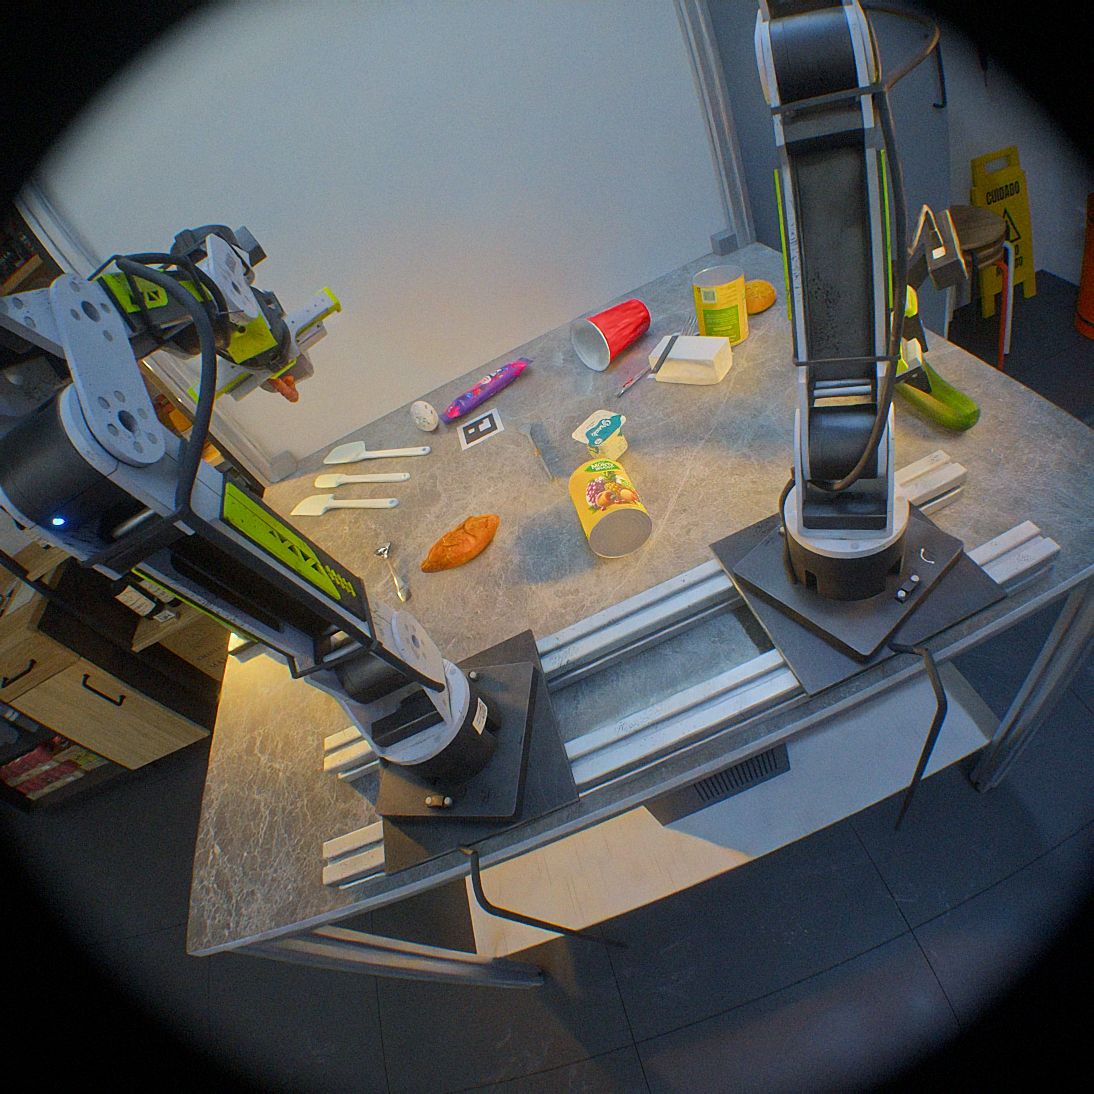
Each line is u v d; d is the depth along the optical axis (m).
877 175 0.318
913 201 1.204
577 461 0.816
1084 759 1.023
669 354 0.827
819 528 0.428
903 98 1.039
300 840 0.566
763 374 0.790
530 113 0.867
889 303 0.350
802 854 1.140
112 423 0.227
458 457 0.942
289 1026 1.237
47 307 0.216
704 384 0.819
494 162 0.904
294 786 0.616
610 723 0.490
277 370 0.555
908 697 1.056
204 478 0.287
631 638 0.549
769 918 1.083
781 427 0.707
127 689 1.657
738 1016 0.984
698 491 0.688
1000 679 1.204
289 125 0.789
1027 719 0.796
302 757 0.640
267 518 0.321
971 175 1.715
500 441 0.927
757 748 0.484
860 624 0.441
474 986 1.187
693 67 0.861
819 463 0.404
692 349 0.814
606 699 0.550
